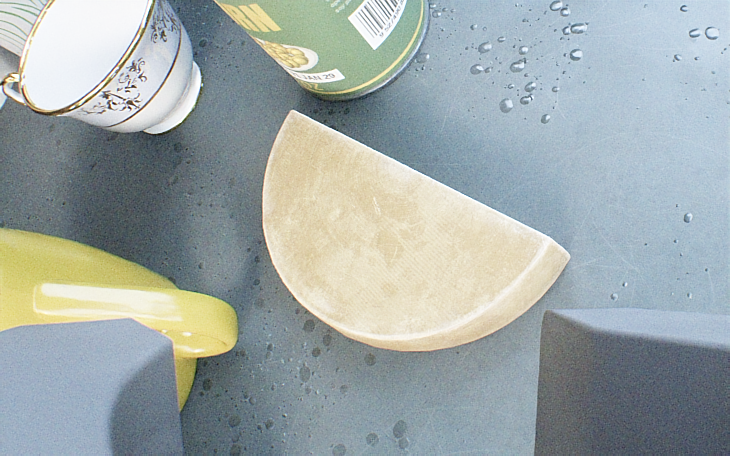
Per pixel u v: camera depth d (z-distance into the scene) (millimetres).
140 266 318
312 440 284
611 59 323
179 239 347
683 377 61
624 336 67
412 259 275
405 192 288
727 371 57
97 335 61
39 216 385
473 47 346
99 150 391
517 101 327
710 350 58
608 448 69
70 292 247
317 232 293
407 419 278
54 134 411
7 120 434
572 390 79
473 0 359
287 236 298
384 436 277
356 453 277
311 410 290
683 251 278
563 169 307
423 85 345
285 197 306
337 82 337
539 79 329
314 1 291
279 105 365
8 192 403
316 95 356
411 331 264
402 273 274
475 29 351
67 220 376
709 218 281
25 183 401
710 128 297
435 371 284
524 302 270
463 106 334
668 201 288
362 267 280
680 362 61
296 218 300
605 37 329
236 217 342
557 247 267
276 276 322
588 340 73
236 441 292
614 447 68
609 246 287
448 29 355
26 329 65
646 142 302
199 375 311
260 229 336
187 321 267
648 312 87
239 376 305
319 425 286
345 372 293
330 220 293
